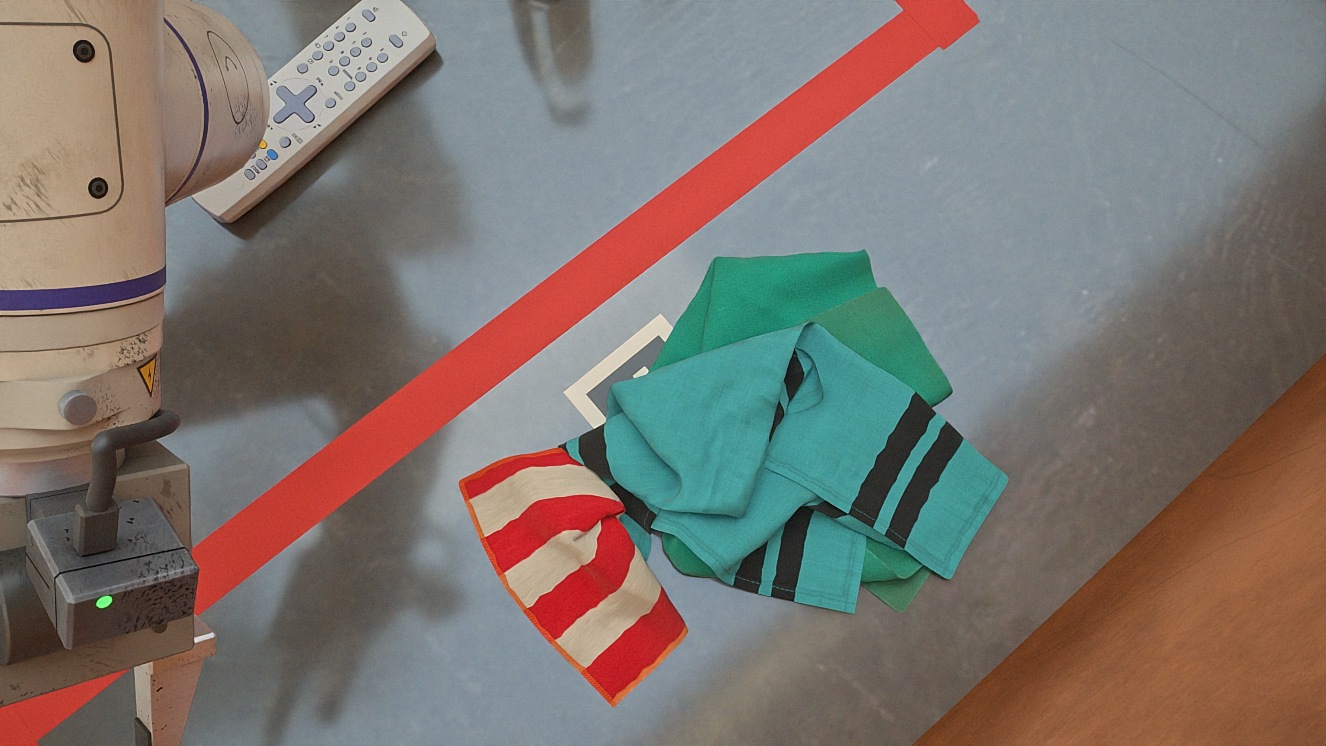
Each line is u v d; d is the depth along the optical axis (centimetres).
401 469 64.0
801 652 61.9
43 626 37.1
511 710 61.0
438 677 61.3
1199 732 49.6
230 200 65.4
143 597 33.6
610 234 67.5
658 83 69.9
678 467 60.2
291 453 64.2
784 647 62.0
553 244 67.3
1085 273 67.3
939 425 63.4
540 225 67.6
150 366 39.0
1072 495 64.1
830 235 67.7
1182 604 65.3
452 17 70.9
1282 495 67.9
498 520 63.2
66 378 35.3
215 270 66.7
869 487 62.9
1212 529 72.8
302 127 66.6
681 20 71.0
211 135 44.4
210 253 67.0
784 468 62.9
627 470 61.6
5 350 34.0
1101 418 65.2
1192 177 68.9
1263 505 69.0
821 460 63.0
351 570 62.7
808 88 70.0
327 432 64.5
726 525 60.9
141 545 34.5
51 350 34.8
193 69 42.1
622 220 67.8
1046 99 70.0
